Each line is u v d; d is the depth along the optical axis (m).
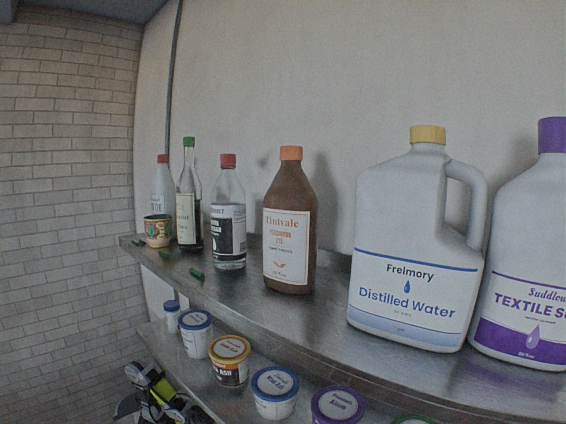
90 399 1.063
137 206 1.291
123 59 1.122
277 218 0.420
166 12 0.977
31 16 0.647
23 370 0.764
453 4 0.323
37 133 0.844
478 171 0.251
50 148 0.912
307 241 0.410
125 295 1.306
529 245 0.196
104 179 1.168
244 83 0.669
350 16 0.454
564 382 0.144
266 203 0.433
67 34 0.834
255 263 0.582
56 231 0.978
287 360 0.673
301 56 0.544
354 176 0.504
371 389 0.235
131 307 1.337
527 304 0.195
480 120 0.342
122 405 1.051
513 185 0.217
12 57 0.644
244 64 0.663
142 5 0.957
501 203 0.226
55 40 0.795
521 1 0.242
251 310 0.373
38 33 0.711
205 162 0.816
